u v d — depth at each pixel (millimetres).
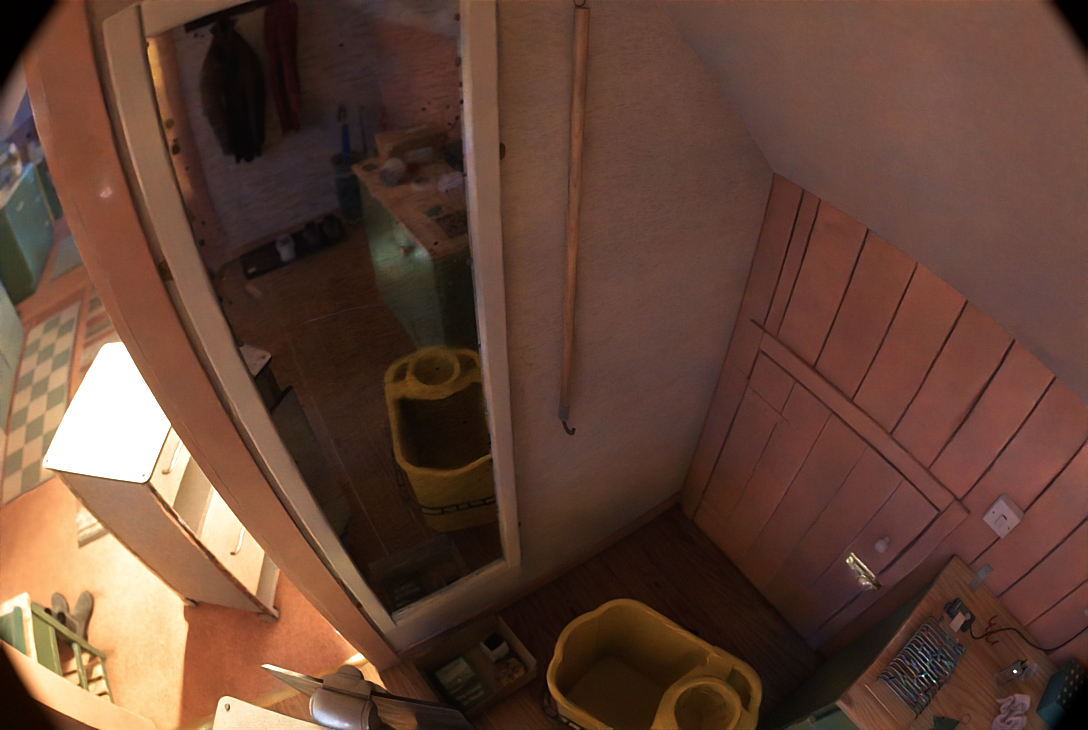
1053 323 549
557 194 808
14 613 892
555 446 1243
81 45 297
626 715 1405
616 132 793
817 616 1464
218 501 1282
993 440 823
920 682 752
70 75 307
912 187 634
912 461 1013
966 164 463
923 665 776
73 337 2544
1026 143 333
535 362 1021
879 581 1195
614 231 927
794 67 589
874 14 364
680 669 1325
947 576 926
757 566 1659
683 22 682
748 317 1334
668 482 1807
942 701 725
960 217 582
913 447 1016
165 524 1096
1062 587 695
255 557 1459
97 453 973
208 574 1301
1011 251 523
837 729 820
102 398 1093
